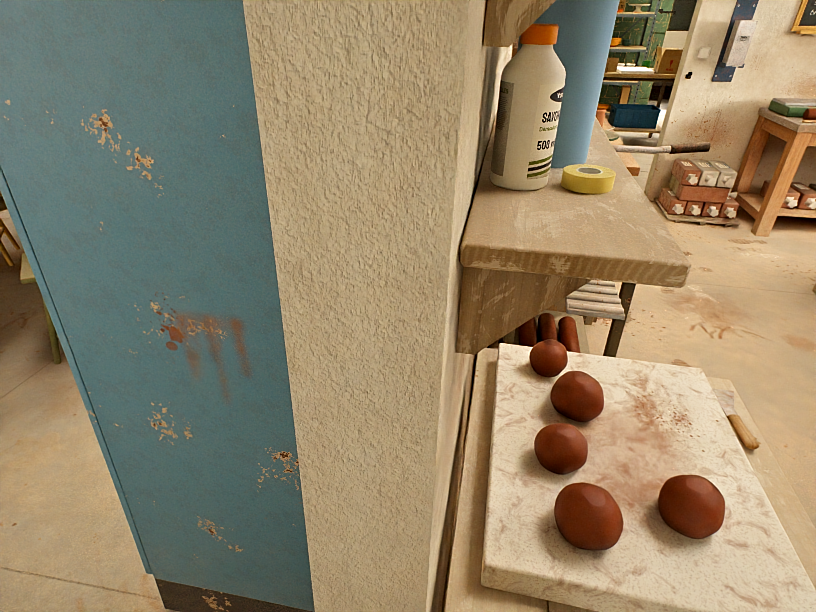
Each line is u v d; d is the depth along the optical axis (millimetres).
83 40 721
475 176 628
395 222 404
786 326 2849
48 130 801
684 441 996
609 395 1109
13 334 2650
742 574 769
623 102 7763
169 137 766
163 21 687
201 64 704
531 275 574
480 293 598
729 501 879
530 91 557
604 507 762
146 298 929
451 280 450
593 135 885
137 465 1178
